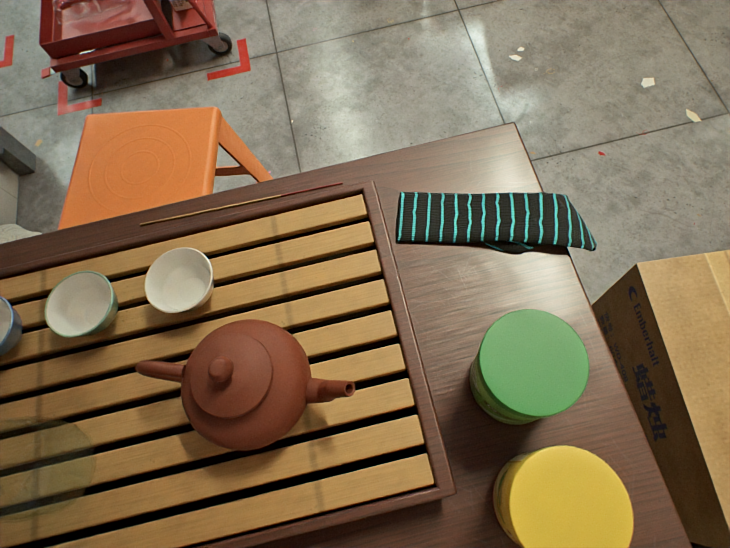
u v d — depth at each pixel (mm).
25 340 470
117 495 412
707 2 1546
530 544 328
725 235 1257
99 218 885
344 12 1646
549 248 512
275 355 381
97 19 1534
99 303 473
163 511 441
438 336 486
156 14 1404
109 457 424
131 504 408
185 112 961
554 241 500
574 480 340
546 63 1504
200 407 371
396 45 1576
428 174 556
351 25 1622
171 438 426
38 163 1505
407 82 1517
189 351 457
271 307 464
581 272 1249
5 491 420
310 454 413
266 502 401
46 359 502
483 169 553
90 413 478
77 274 454
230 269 482
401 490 397
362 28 1614
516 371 370
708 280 609
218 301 470
